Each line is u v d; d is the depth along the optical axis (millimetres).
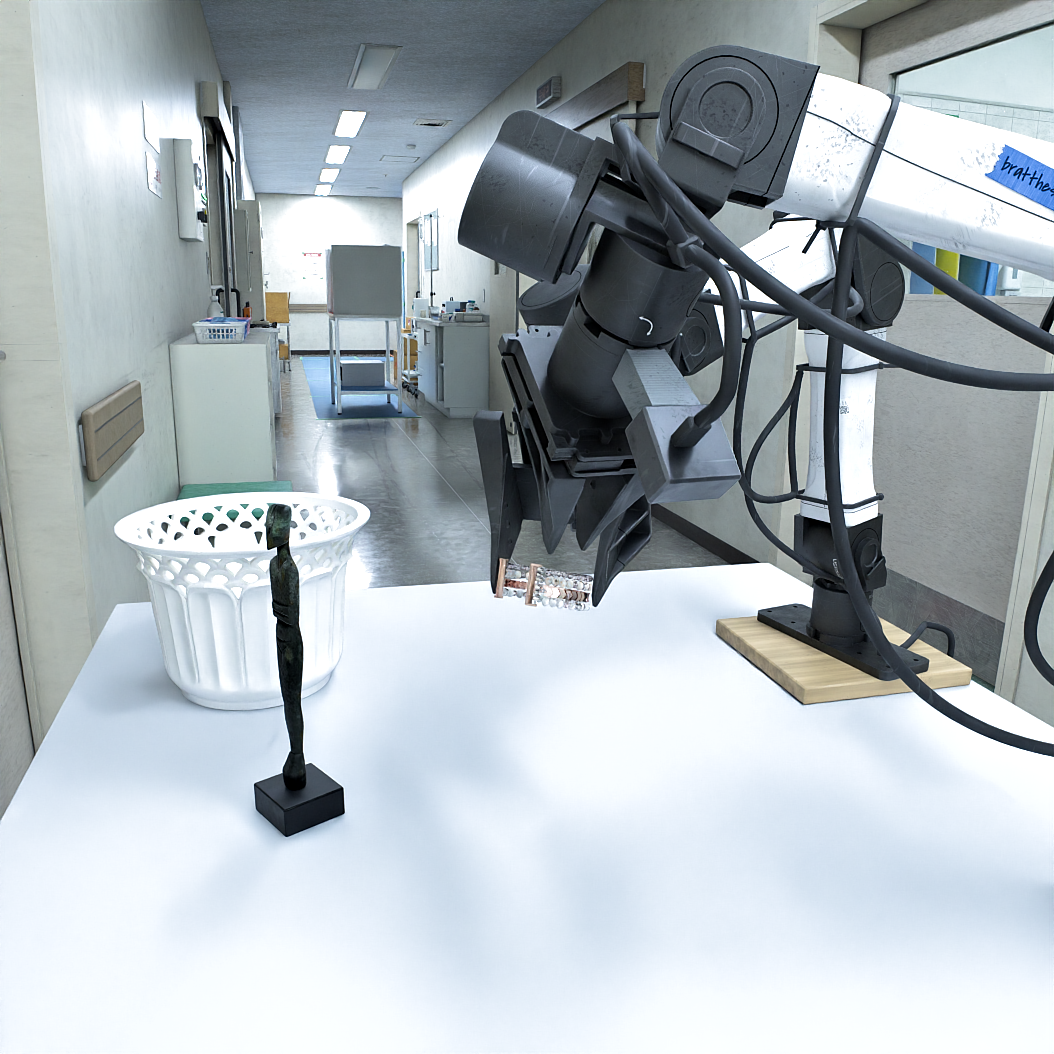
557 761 763
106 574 1905
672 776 742
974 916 572
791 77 389
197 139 4535
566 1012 492
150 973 511
